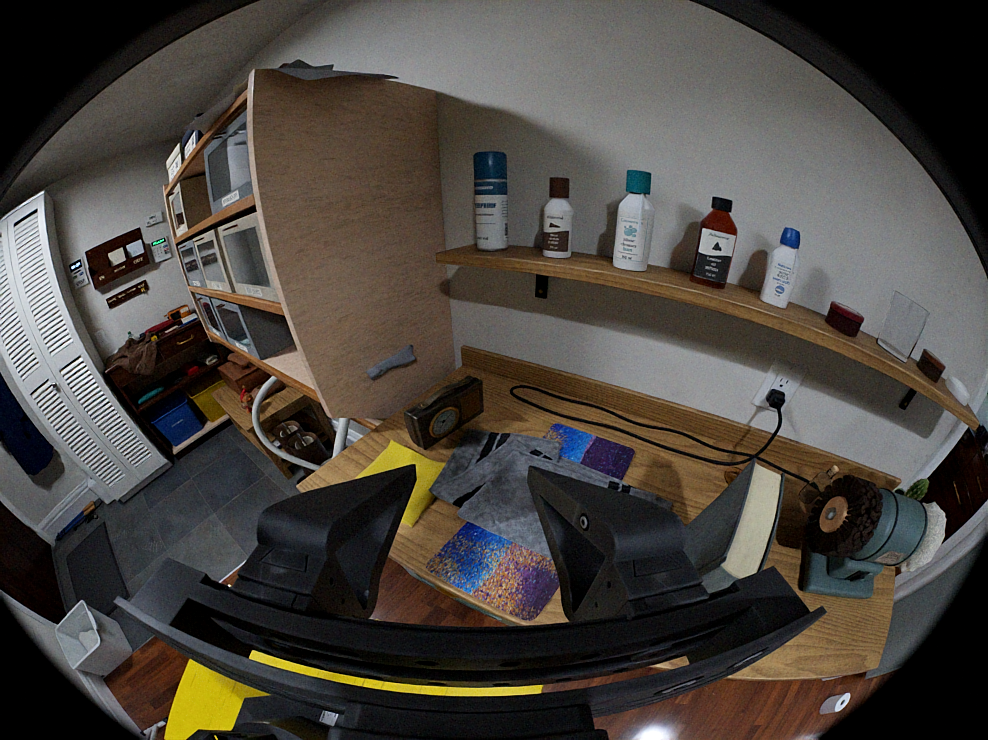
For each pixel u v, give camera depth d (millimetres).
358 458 541
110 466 1035
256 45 305
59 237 525
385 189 442
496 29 236
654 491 455
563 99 319
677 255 410
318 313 450
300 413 1755
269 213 313
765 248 319
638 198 323
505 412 642
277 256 355
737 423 494
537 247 524
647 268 410
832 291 280
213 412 1698
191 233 502
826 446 394
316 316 449
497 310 664
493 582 345
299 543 60
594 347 595
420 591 1006
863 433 326
